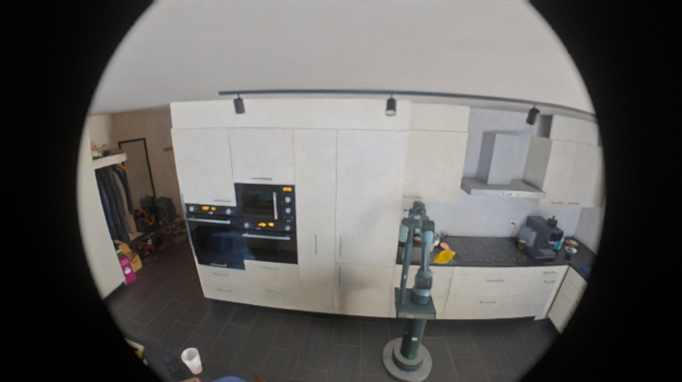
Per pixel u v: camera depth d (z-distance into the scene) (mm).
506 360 1963
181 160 2119
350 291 2386
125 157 2832
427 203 2649
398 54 535
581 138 1974
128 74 624
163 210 3925
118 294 2590
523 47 385
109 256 2543
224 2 271
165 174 4253
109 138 2988
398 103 1835
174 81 869
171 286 2922
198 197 2219
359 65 671
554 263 2097
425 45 453
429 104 2049
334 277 2351
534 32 302
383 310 2427
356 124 1912
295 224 2207
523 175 2445
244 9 298
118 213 2790
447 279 2248
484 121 2336
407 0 272
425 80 877
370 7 299
